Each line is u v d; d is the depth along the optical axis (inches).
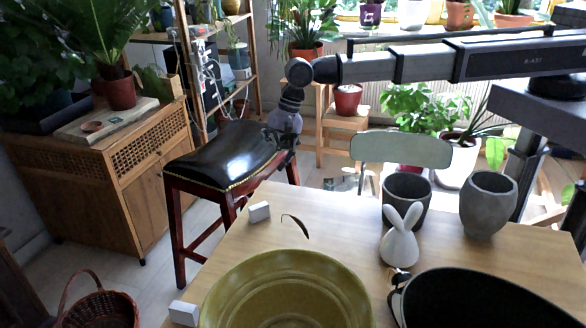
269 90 134.86
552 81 39.71
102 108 76.58
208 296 28.45
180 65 87.24
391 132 56.30
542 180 94.62
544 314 19.86
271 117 38.23
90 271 62.17
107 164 63.90
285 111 37.84
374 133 56.78
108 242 76.90
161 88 77.42
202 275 36.83
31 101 64.00
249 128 64.81
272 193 47.68
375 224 42.13
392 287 34.84
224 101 98.10
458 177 83.55
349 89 96.60
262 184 49.42
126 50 97.32
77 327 64.47
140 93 78.18
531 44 37.01
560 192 93.14
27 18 58.24
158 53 109.04
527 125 42.04
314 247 39.47
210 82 91.28
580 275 35.32
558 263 36.60
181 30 78.27
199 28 83.69
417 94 82.10
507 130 82.67
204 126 90.55
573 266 36.24
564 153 105.05
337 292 30.57
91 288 73.18
